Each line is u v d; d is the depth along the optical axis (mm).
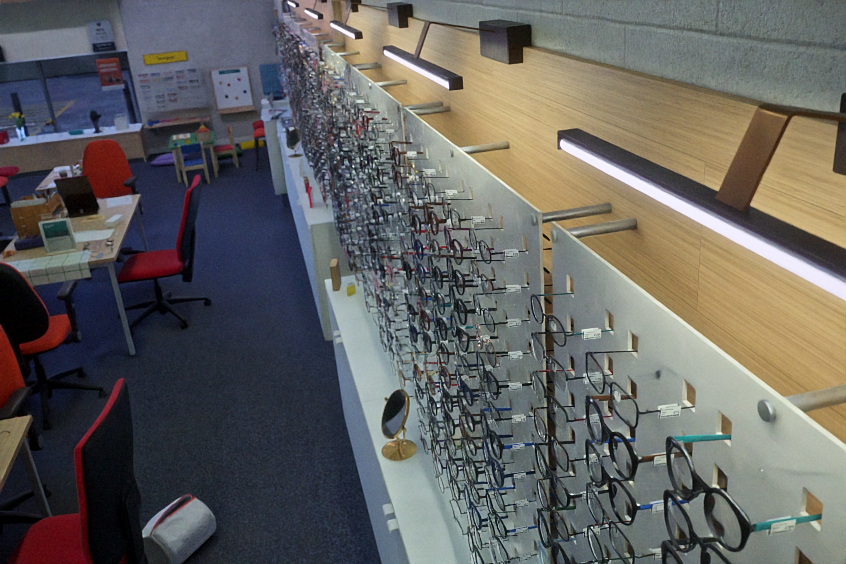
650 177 633
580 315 1046
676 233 1000
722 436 734
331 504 3700
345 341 3176
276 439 4249
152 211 8634
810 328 773
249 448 4190
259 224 7869
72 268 4997
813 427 603
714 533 658
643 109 1032
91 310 6149
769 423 660
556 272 1110
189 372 5051
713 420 750
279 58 11404
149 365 5189
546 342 1585
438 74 1281
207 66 11218
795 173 757
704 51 905
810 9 726
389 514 2352
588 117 1207
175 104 11191
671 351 810
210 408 4610
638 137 1058
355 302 3532
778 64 783
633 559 852
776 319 825
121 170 6962
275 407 4560
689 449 1061
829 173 712
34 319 4345
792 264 476
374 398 2744
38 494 3323
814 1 720
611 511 1052
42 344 4472
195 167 9456
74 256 5118
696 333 758
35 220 5429
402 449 2431
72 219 5940
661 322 822
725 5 852
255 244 7305
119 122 10946
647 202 1064
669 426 843
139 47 10925
